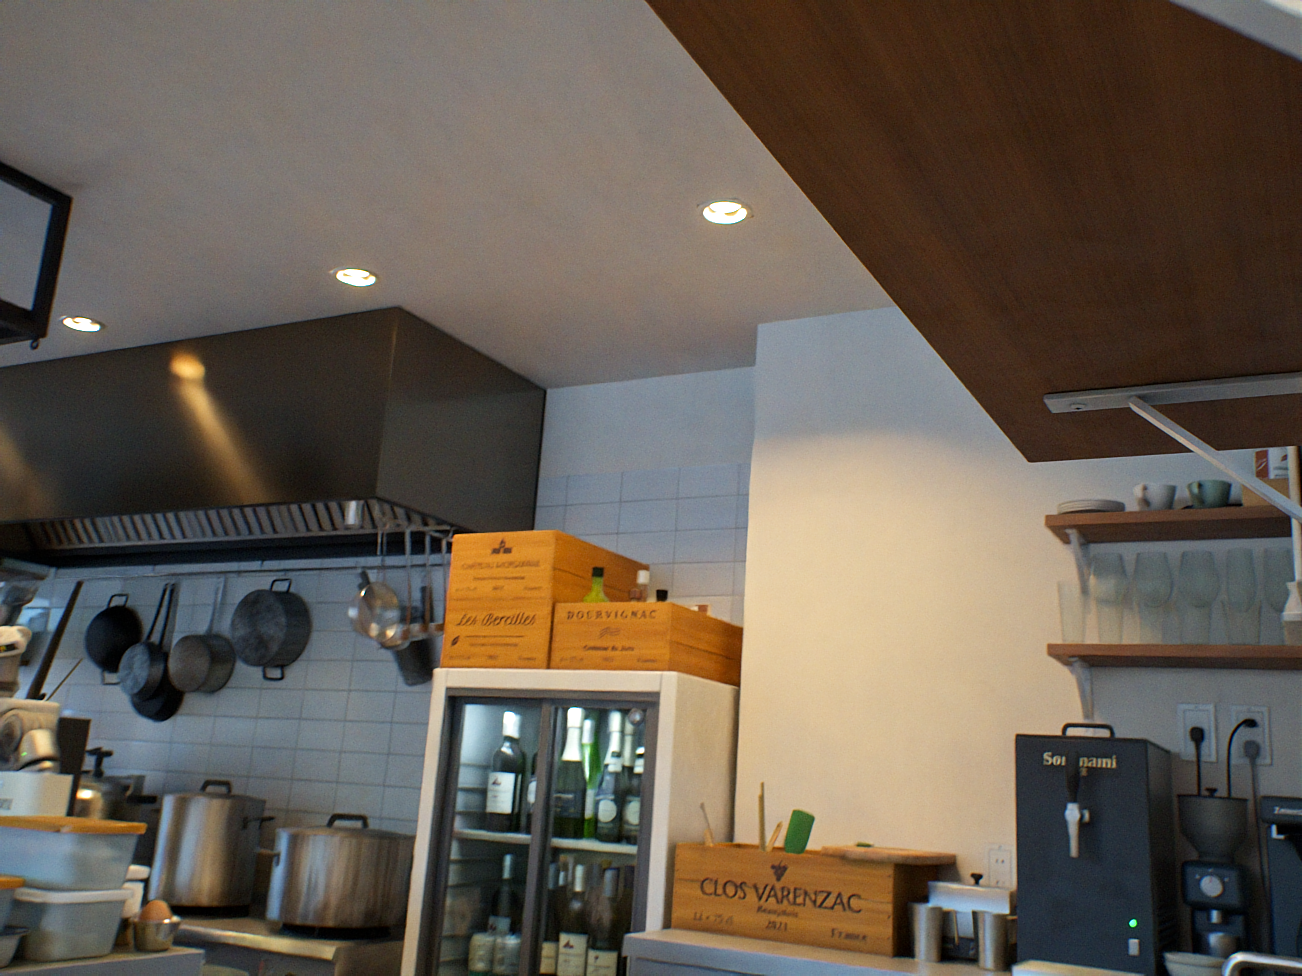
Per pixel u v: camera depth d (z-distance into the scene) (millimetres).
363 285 3327
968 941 2543
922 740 2925
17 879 1440
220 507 3625
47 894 1482
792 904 2638
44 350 4073
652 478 3823
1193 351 569
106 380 3989
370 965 3342
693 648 3072
